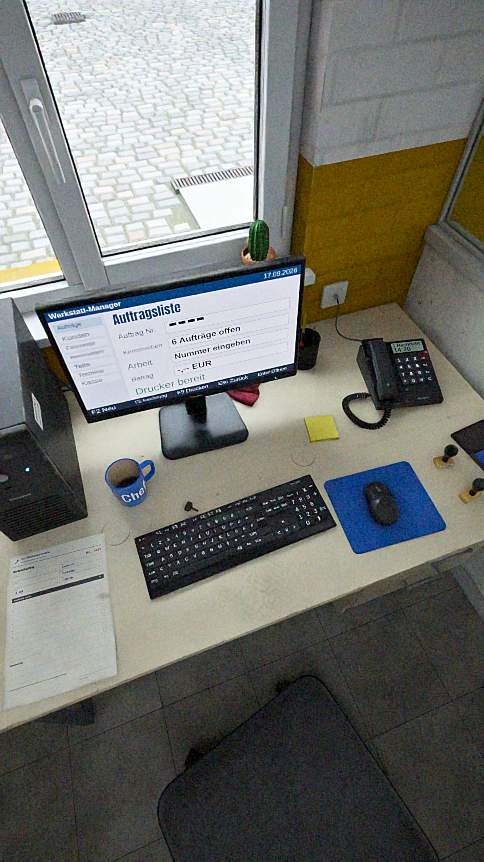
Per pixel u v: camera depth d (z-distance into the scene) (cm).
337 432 113.7
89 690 81.2
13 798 129.5
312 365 127.6
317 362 130.1
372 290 138.8
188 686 145.4
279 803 91.7
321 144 97.4
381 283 137.8
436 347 139.6
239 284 87.9
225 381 106.6
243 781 94.2
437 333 137.3
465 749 134.9
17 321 90.8
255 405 120.7
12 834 125.0
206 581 92.6
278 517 99.3
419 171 111.3
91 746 136.4
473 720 139.2
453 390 123.0
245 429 114.3
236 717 140.2
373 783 94.2
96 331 86.4
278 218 113.7
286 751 97.0
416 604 159.7
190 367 100.1
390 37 86.1
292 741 98.2
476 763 132.9
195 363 99.7
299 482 104.0
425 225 125.7
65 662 83.8
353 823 90.0
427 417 117.5
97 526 100.2
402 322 140.1
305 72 92.3
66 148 86.4
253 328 97.1
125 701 143.1
